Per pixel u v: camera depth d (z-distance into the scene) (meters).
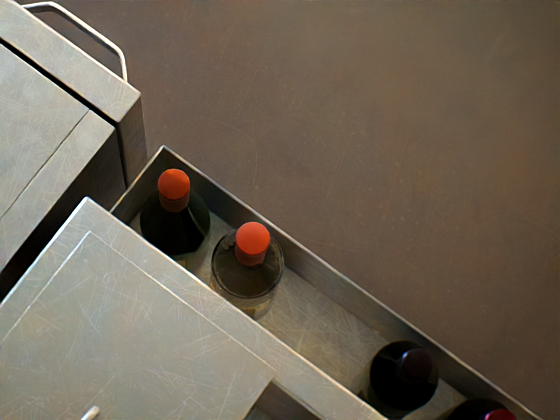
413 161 2.454
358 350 1.732
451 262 2.398
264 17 2.536
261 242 1.455
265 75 2.502
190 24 2.531
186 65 2.507
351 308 1.726
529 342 2.356
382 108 2.484
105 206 1.719
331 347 1.733
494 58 2.514
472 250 2.405
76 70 1.545
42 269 1.464
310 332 1.739
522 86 2.498
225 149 2.459
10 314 1.449
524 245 2.408
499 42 2.523
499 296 2.380
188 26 2.530
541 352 2.351
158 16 2.536
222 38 2.523
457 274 2.392
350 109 2.483
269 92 2.492
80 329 1.441
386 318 1.650
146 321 1.444
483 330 2.362
